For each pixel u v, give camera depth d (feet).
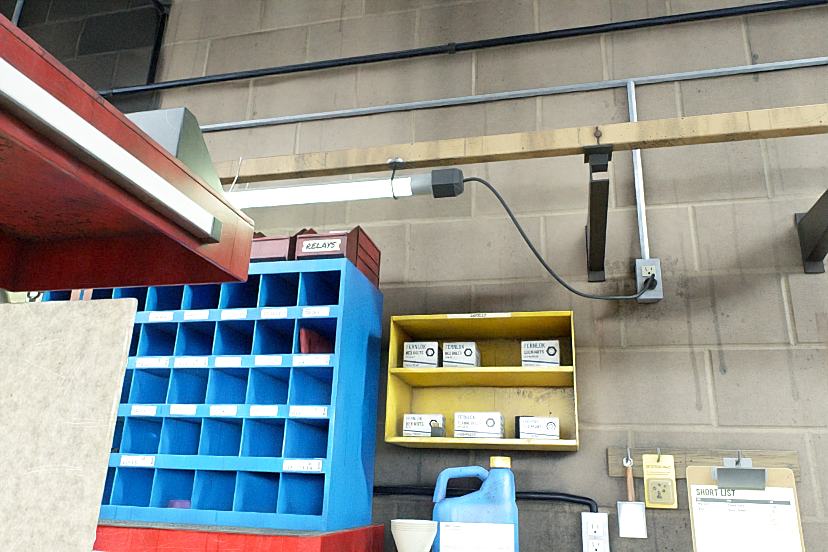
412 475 5.500
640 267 5.414
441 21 6.998
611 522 5.017
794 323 5.165
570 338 5.532
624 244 5.707
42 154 2.196
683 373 5.242
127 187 2.571
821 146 5.568
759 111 4.271
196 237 3.085
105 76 7.977
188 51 7.774
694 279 5.463
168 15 7.876
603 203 4.730
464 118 6.527
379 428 5.703
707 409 5.111
